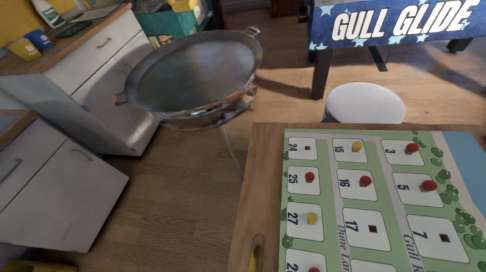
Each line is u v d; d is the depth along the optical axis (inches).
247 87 36.34
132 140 55.87
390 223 14.62
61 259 46.79
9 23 42.29
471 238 13.26
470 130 19.27
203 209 48.52
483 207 14.24
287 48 90.40
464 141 17.60
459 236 13.44
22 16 44.31
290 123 23.88
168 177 56.40
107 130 49.17
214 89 34.83
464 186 15.32
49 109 45.33
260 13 123.06
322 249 14.34
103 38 46.24
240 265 15.46
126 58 52.93
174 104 34.07
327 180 17.54
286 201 17.00
